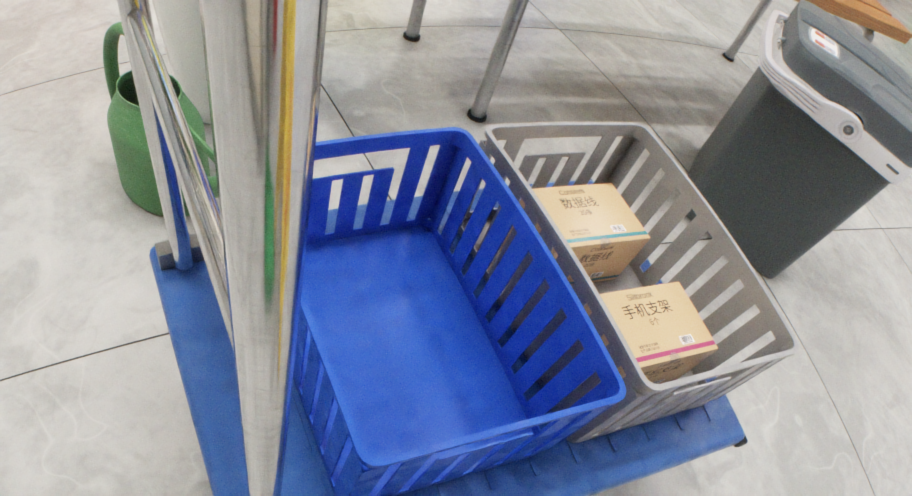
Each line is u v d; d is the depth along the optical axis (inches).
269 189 4.71
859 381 32.38
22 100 39.85
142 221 35.15
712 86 43.57
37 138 38.15
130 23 12.91
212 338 24.81
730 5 52.49
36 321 32.82
